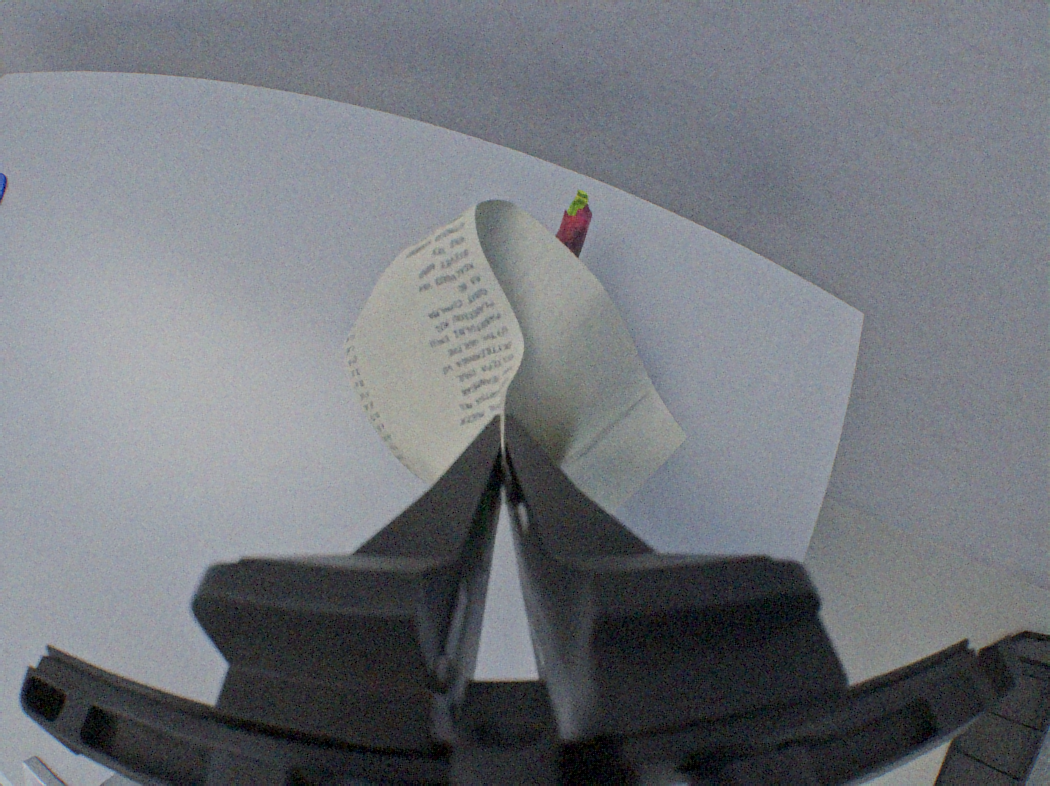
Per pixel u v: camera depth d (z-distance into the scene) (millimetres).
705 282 230
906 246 243
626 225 232
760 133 227
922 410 431
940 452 506
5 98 233
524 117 295
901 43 129
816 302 232
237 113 232
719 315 227
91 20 240
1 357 200
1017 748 675
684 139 259
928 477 615
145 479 199
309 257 220
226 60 302
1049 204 140
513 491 104
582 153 312
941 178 181
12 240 212
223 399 208
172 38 275
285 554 199
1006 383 297
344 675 52
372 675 52
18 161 222
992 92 117
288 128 232
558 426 169
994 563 1011
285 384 211
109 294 211
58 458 195
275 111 233
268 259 219
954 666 56
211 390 208
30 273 210
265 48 281
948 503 688
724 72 199
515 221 146
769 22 158
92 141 226
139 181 223
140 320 211
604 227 231
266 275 218
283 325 215
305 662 51
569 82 250
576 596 57
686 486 214
